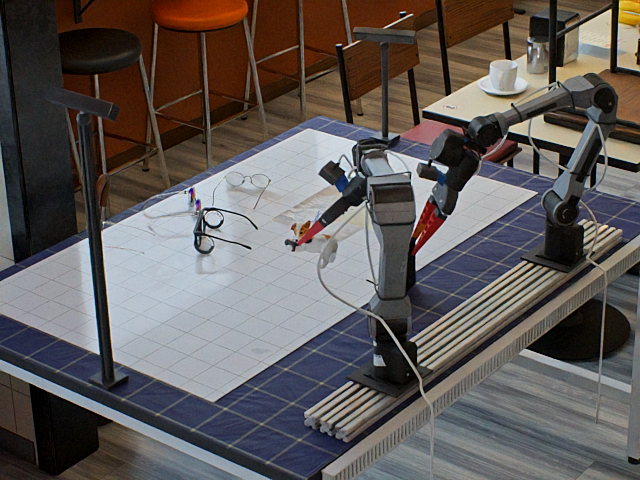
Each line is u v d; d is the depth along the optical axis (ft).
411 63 17.207
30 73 12.766
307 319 11.693
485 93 15.745
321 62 23.120
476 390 15.439
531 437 14.690
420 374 10.731
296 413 10.569
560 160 15.609
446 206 11.648
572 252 12.108
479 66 23.470
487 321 11.431
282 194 13.661
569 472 14.179
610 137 14.668
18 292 12.162
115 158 20.163
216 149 20.889
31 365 11.253
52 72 12.956
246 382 10.933
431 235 11.806
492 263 12.444
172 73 20.628
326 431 10.322
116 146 20.143
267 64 22.154
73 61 17.745
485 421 14.946
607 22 17.590
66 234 13.580
